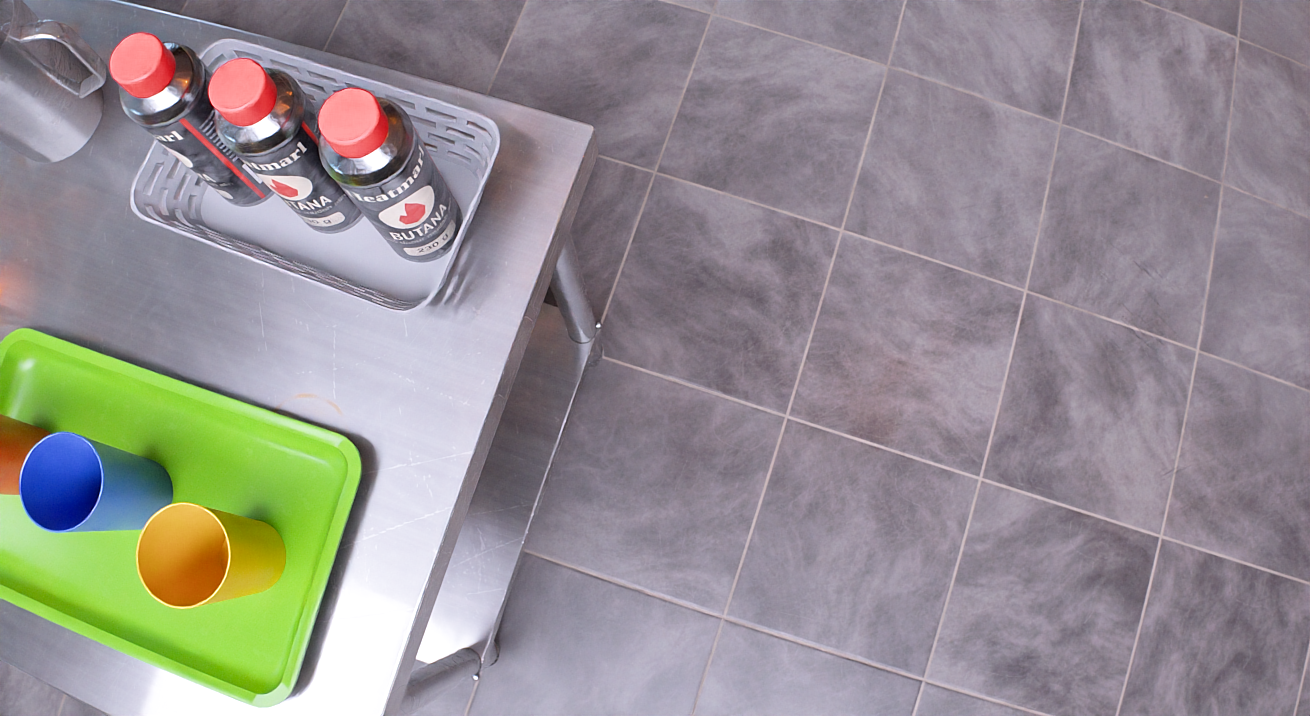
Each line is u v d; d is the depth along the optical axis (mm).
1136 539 1468
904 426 1517
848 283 1572
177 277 752
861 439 1514
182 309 746
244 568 611
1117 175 1610
